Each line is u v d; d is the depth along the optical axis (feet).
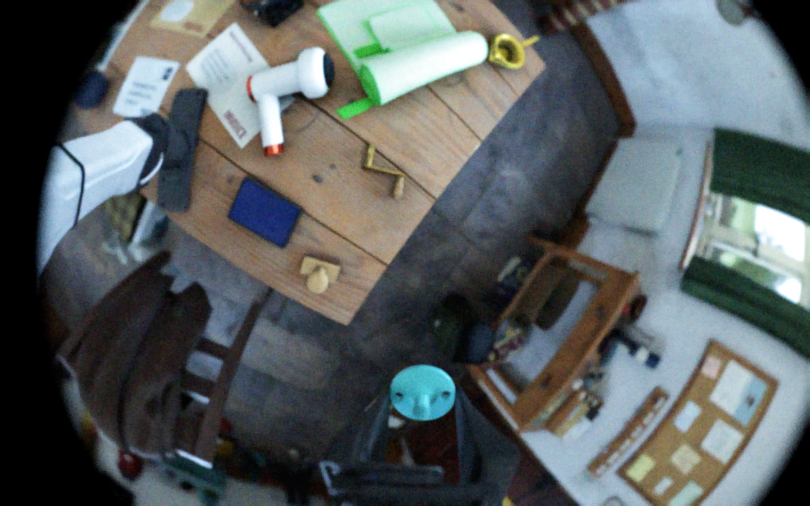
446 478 4.121
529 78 1.263
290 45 0.699
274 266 1.053
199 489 1.840
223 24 0.442
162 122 0.369
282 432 4.076
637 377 2.712
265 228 0.949
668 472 1.331
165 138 0.387
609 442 2.422
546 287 4.047
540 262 4.323
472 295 4.893
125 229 0.981
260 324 3.267
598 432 2.670
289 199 0.991
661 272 3.186
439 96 1.109
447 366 5.338
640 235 3.847
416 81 0.893
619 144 4.806
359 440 0.313
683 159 3.272
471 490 0.224
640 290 2.970
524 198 4.639
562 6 2.554
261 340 3.341
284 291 1.113
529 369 4.391
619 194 4.301
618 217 4.118
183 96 0.501
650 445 1.861
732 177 2.103
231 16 0.441
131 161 0.236
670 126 3.878
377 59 0.765
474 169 3.985
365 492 0.215
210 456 0.552
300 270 1.075
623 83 4.060
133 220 1.038
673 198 3.308
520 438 3.670
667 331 2.661
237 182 0.843
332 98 0.908
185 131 0.572
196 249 1.454
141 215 1.195
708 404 1.460
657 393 2.268
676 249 3.070
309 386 4.020
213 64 0.535
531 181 4.588
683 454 1.329
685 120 3.304
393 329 4.384
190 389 0.779
